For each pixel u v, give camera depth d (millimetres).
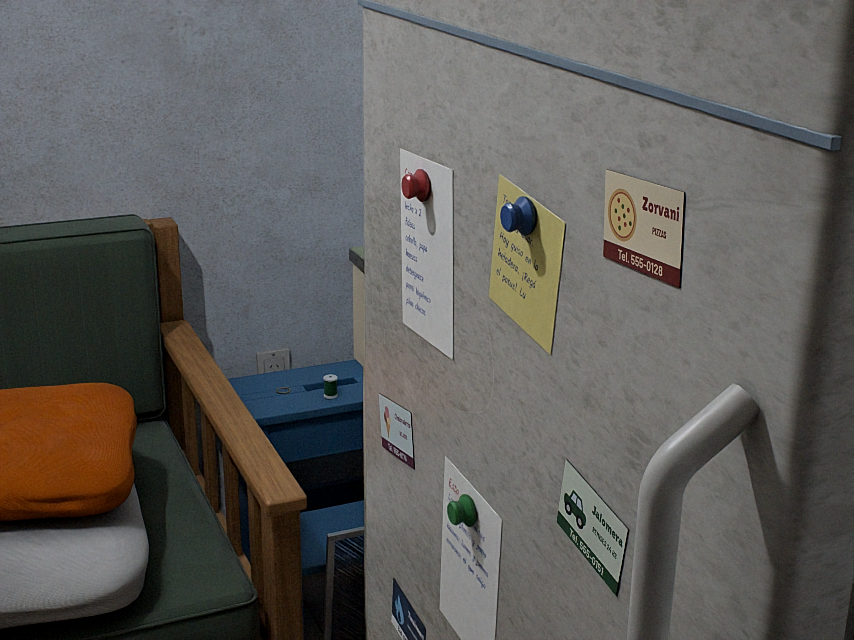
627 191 657
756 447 583
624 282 673
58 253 2161
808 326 540
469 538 927
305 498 1744
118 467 1799
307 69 2413
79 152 2291
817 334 539
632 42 635
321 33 2400
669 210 622
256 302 2537
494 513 878
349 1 2402
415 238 949
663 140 621
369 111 1008
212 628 1786
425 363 966
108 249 2195
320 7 2382
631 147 649
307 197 2504
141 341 2278
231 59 2347
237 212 2455
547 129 732
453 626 983
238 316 2531
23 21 2176
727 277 586
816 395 549
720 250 588
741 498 599
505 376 832
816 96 513
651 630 598
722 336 596
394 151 968
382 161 996
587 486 742
